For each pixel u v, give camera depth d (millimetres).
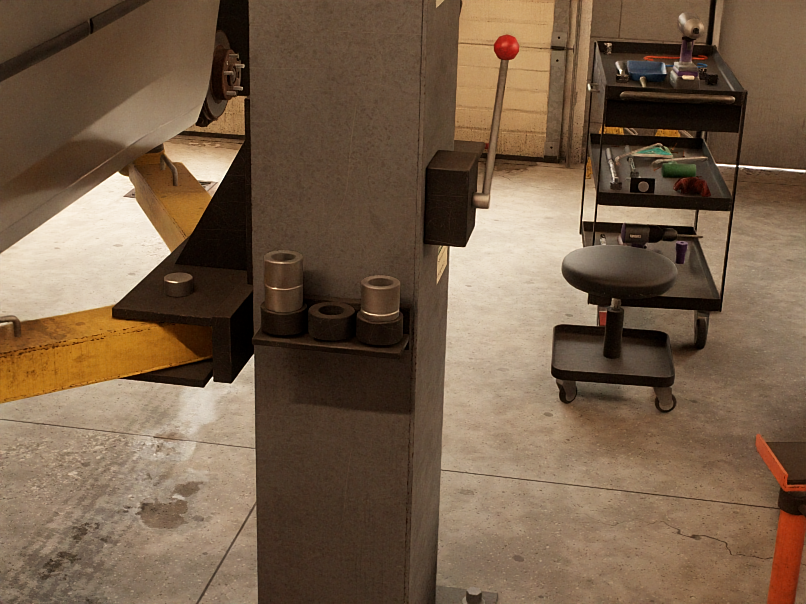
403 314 2357
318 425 2492
